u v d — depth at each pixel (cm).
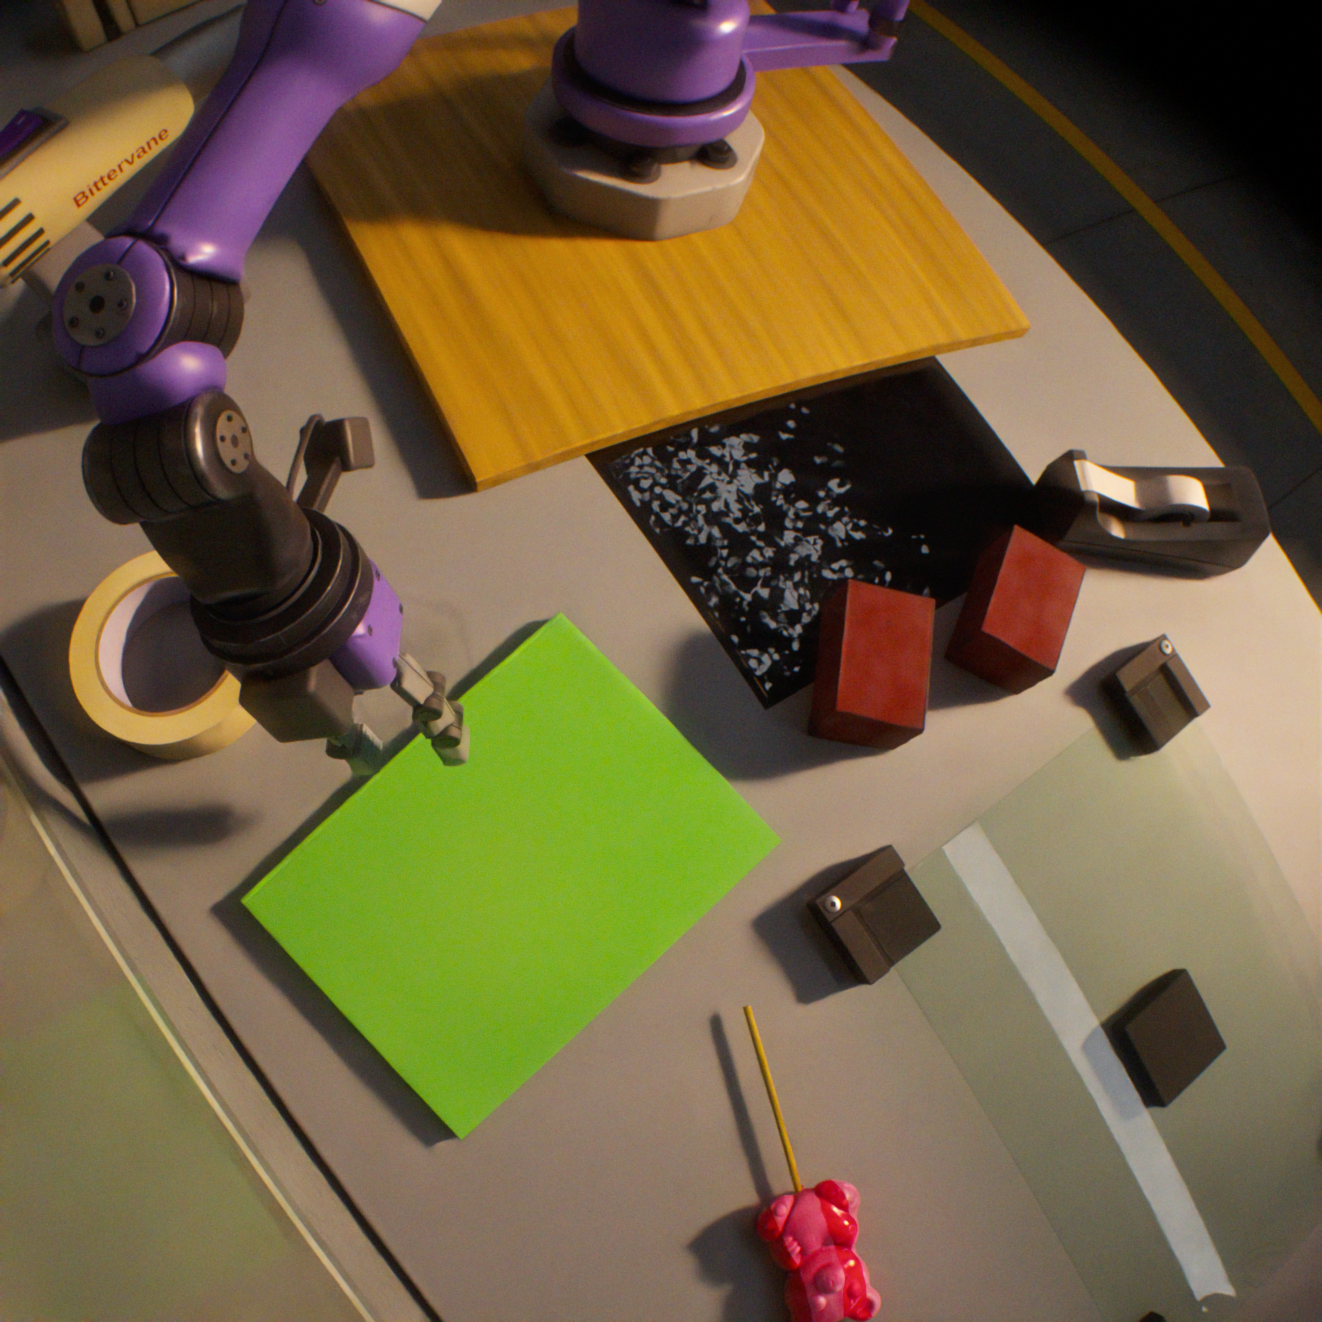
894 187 55.5
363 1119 55.3
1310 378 149.1
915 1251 54.9
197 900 55.7
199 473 29.0
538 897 54.6
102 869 53.2
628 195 51.2
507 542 56.3
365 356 56.8
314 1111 55.3
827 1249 53.1
